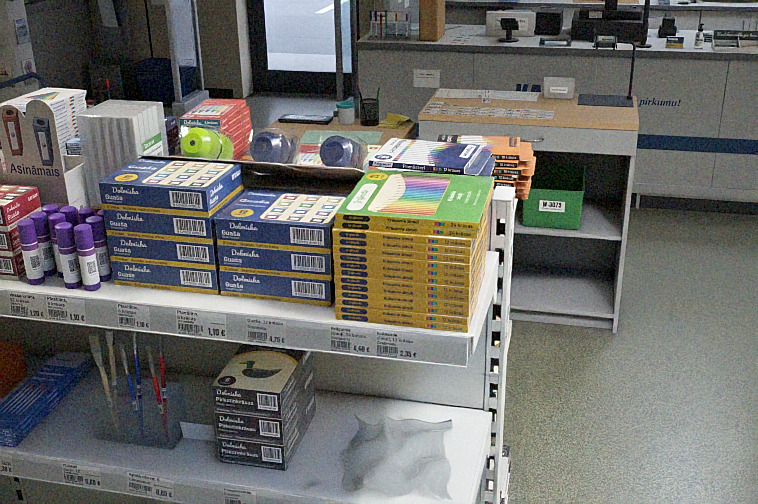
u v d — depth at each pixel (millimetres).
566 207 3498
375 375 1527
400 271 1125
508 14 4946
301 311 1200
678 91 4626
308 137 3498
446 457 1382
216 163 1293
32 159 1328
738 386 3245
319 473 1350
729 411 3098
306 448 1409
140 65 7151
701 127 4672
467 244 1089
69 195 1344
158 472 1358
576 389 3242
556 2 6212
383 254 1121
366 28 6994
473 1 6318
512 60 4766
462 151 1368
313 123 3682
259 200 1260
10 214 1272
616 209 3742
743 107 4582
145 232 1236
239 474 1351
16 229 1289
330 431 1451
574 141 3328
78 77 7432
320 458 1384
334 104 7253
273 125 3677
